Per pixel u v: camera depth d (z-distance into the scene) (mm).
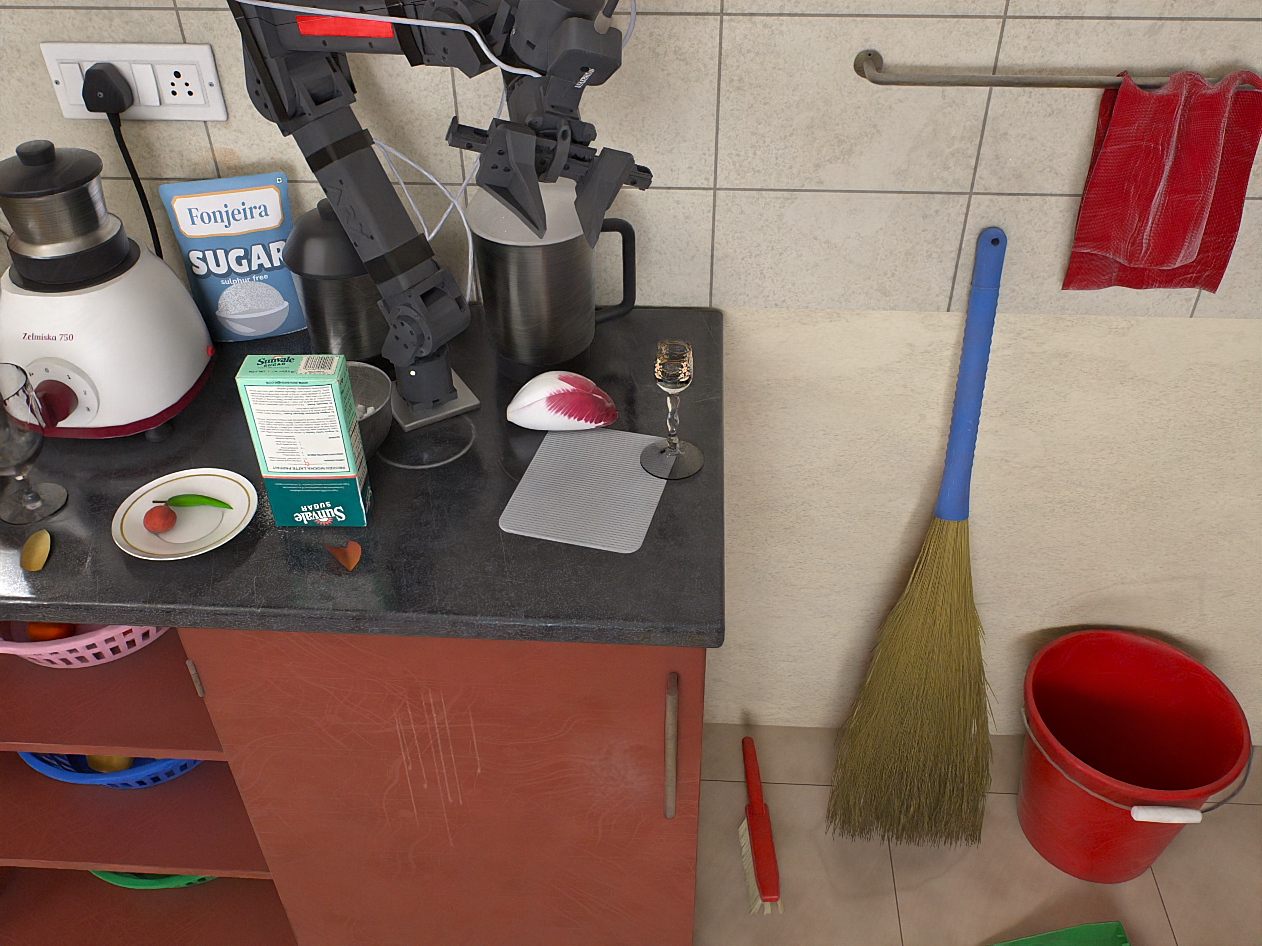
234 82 1265
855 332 1431
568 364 1269
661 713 1073
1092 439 1514
